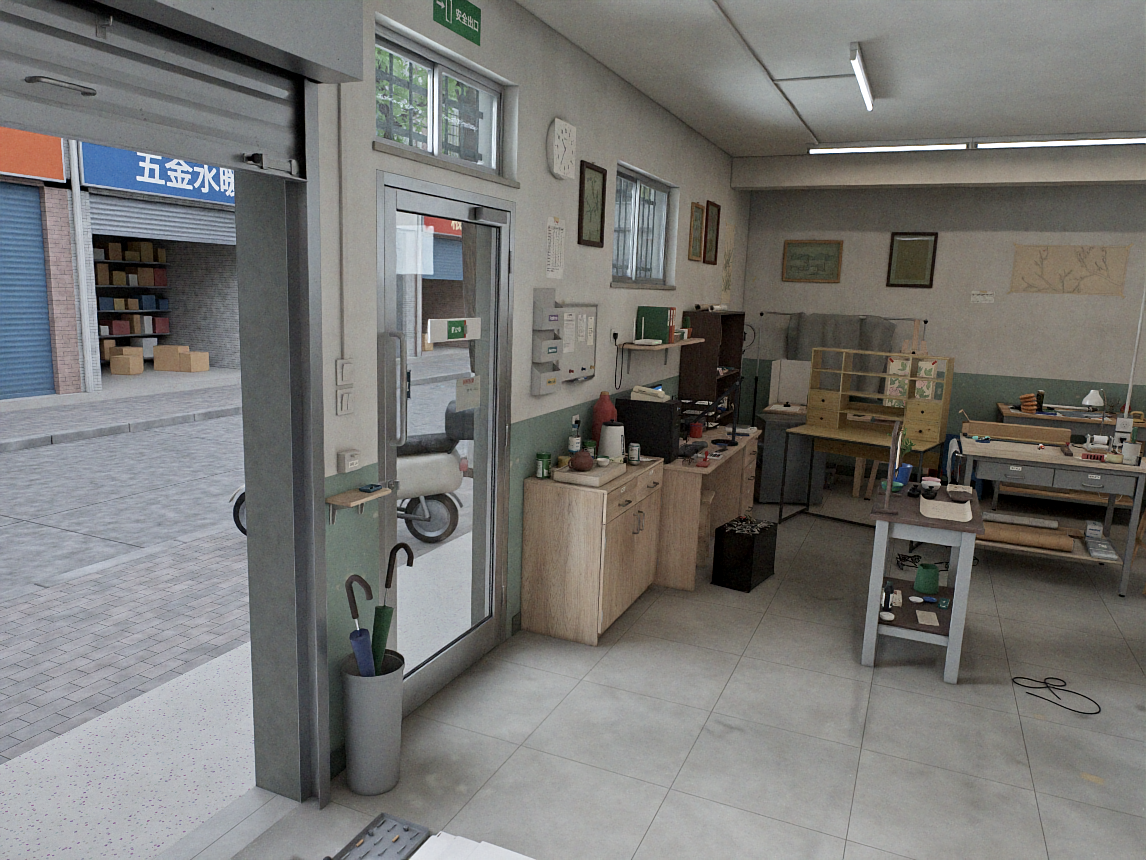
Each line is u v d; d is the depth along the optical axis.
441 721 3.271
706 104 5.242
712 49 4.055
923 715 3.456
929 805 2.841
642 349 5.208
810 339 7.823
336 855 2.462
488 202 3.445
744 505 5.857
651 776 2.951
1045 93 4.665
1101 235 6.924
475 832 2.615
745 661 3.904
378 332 2.851
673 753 3.104
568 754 3.071
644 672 3.754
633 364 5.368
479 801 2.773
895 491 4.162
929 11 3.413
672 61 4.292
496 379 3.700
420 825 2.606
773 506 6.793
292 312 2.452
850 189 7.678
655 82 4.736
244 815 2.657
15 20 1.602
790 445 6.736
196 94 2.000
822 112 5.349
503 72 3.445
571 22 3.722
